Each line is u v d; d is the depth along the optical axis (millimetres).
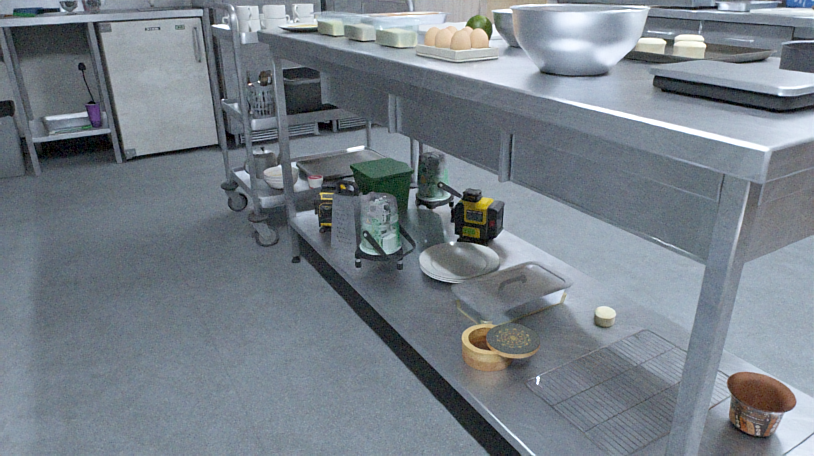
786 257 2320
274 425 1492
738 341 1797
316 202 2104
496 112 1001
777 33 2474
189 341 1845
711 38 2737
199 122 3812
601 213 888
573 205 938
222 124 2679
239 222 2740
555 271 1680
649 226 814
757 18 2505
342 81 1630
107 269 2313
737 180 649
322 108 2504
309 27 1875
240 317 1972
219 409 1550
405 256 1936
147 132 3670
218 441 1442
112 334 1885
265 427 1486
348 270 1849
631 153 770
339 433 1464
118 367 1723
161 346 1821
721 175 664
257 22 2215
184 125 3770
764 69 832
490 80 973
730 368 1360
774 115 715
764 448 1127
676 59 1094
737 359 1391
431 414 1523
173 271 2290
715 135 633
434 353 1437
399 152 3782
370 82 1397
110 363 1742
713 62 900
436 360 1412
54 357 1772
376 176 2080
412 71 1160
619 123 740
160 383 1653
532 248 1977
